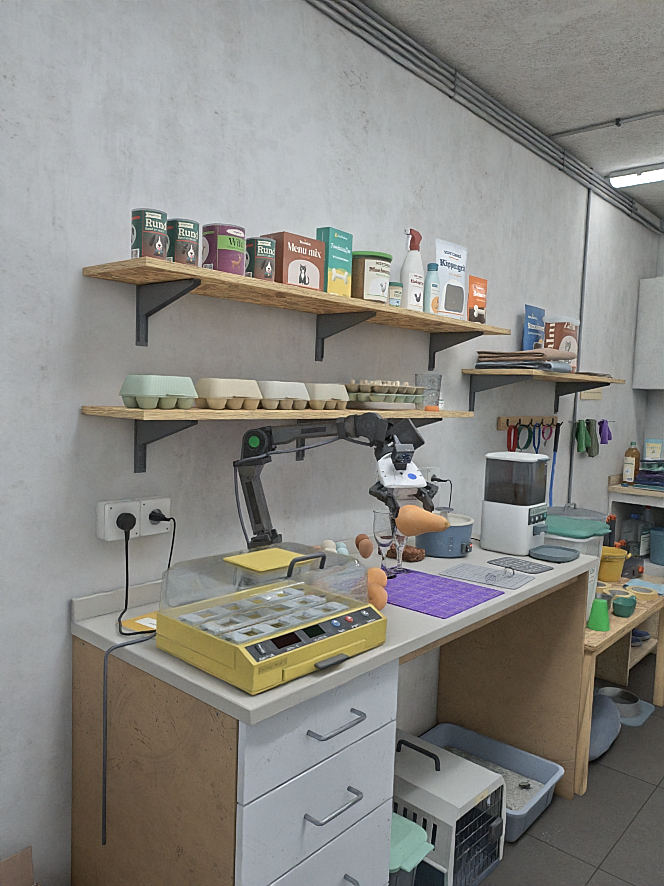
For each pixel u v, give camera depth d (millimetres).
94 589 1568
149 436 1580
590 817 2323
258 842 1203
